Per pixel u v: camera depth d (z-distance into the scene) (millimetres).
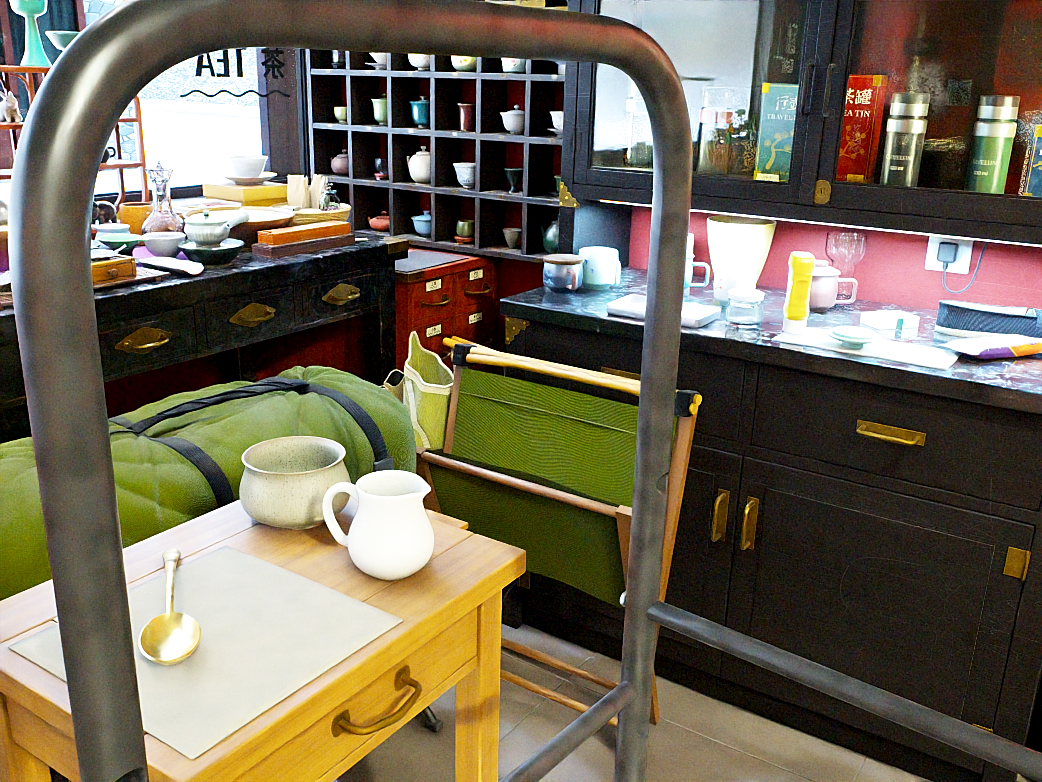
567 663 2009
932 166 1956
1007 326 1783
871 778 1799
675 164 713
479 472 1796
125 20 372
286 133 2962
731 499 1851
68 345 377
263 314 1952
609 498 1809
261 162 2376
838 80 1745
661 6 2190
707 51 2157
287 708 779
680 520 1923
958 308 1805
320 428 1579
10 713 889
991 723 1674
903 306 2050
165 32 380
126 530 1298
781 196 1856
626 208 2339
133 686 437
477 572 1000
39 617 898
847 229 2093
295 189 2293
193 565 994
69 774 851
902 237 2034
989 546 1600
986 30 1845
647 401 776
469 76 2399
